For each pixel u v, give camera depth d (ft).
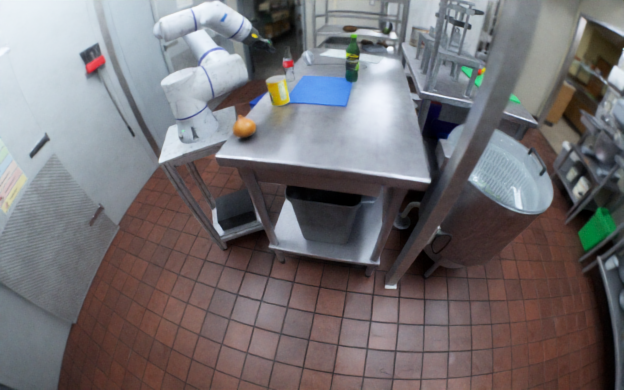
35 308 1.648
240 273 4.283
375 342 3.496
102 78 3.282
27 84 1.263
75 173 3.235
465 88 3.502
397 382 3.002
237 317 3.701
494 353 3.111
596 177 3.914
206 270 4.266
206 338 3.369
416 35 5.059
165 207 5.300
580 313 3.166
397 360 3.264
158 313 3.515
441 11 2.203
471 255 3.033
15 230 1.397
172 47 5.322
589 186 4.491
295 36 18.186
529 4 0.682
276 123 2.478
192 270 4.234
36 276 1.838
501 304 3.754
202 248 4.594
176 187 2.954
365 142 2.255
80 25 2.032
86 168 3.571
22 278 1.412
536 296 3.736
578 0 3.429
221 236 4.315
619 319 2.065
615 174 3.641
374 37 4.550
